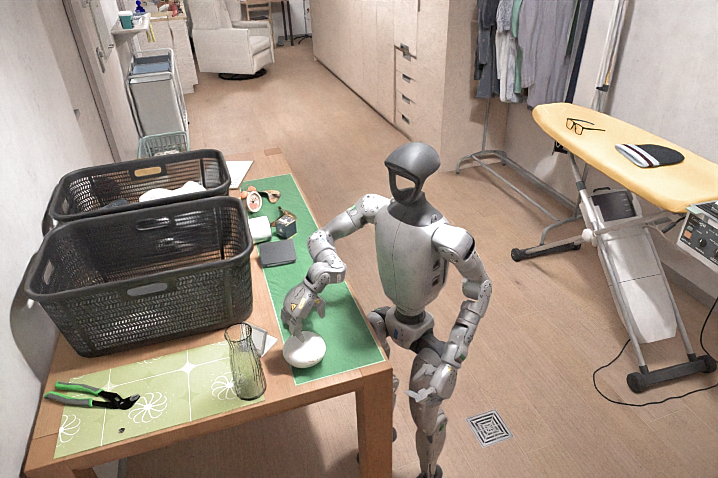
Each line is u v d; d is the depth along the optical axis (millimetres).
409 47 4167
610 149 2222
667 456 1915
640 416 2072
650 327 2228
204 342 1450
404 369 2331
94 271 1617
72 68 2787
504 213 3518
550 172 3667
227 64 6588
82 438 1184
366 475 1588
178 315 1403
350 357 1381
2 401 1147
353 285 2879
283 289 1646
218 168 2007
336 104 5719
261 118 5390
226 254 1734
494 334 2507
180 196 1660
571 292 2765
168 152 4272
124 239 1605
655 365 2302
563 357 2362
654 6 2578
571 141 2321
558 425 2049
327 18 6389
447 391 1308
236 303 1447
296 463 1942
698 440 1968
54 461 1137
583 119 2554
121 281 1267
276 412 1317
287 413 2142
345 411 2142
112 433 1193
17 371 1250
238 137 4932
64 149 2043
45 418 1239
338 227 1403
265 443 2022
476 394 2196
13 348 1254
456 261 1245
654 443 1964
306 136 4896
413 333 1468
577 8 2738
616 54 2627
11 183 1451
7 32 1666
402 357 2396
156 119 4234
